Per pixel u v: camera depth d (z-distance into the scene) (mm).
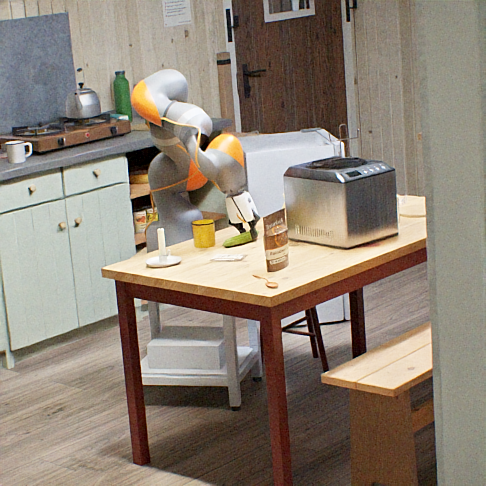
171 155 5149
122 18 7066
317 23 8253
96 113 6504
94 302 6343
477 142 1322
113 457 4919
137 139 6421
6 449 5077
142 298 4618
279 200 6139
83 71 6915
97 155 6208
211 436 5047
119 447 5010
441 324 1403
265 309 4223
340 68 8466
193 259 4690
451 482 1442
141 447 4806
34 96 6681
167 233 5290
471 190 1340
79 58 6877
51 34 6720
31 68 6649
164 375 5352
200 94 7558
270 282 4285
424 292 6718
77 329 6359
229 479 4645
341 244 4653
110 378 5792
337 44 8419
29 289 6044
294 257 4609
